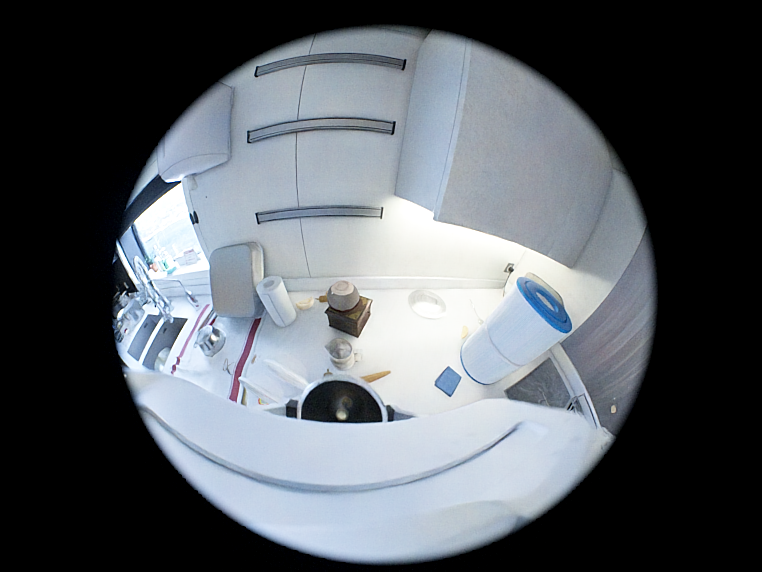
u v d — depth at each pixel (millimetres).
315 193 423
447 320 677
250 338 450
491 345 371
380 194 472
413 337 586
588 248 317
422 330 617
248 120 149
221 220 357
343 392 107
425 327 631
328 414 87
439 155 185
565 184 154
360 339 550
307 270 638
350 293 493
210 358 322
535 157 130
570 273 454
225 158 199
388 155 373
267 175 324
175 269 392
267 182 342
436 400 400
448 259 732
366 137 318
